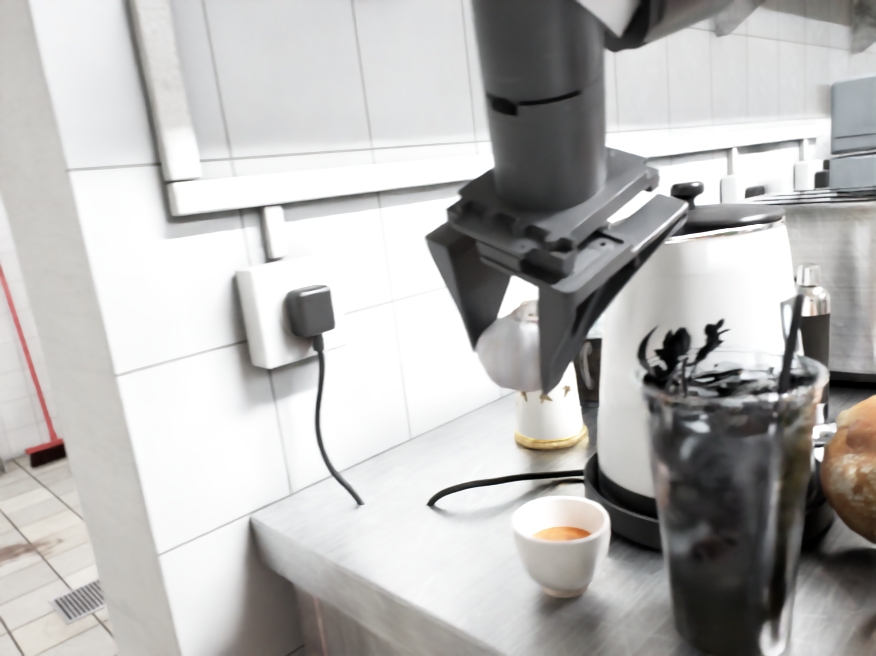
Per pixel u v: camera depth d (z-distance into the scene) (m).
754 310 0.438
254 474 0.600
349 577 0.495
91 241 0.491
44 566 2.434
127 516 0.582
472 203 0.352
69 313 0.560
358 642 0.539
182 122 0.514
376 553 0.510
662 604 0.413
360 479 0.644
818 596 0.404
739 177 1.179
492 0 0.273
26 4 0.458
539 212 0.332
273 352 0.567
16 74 0.509
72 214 0.494
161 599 0.569
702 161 1.146
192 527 0.563
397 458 0.683
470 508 0.562
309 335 0.563
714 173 1.181
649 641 0.383
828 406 0.618
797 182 1.438
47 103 0.475
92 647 1.938
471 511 0.556
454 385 0.769
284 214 0.599
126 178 0.504
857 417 0.445
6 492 3.171
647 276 0.452
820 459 0.574
